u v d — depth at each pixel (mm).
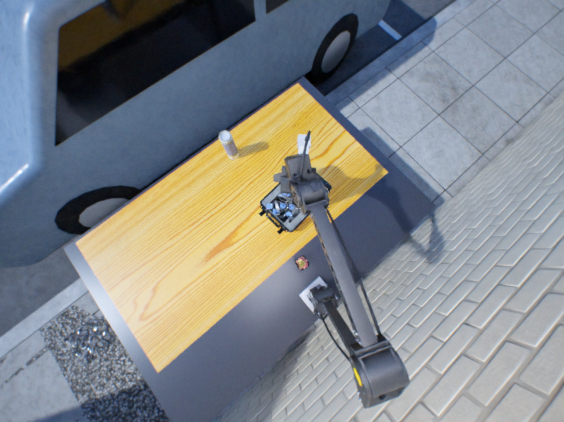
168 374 855
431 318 882
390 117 2056
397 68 2185
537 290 662
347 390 878
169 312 904
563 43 2288
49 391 1528
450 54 2233
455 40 2275
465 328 730
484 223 1183
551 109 1934
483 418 502
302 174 514
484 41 2280
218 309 909
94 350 1591
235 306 914
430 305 947
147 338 881
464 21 2334
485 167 1913
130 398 1526
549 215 885
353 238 983
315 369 1168
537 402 458
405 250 1652
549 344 528
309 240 978
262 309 912
